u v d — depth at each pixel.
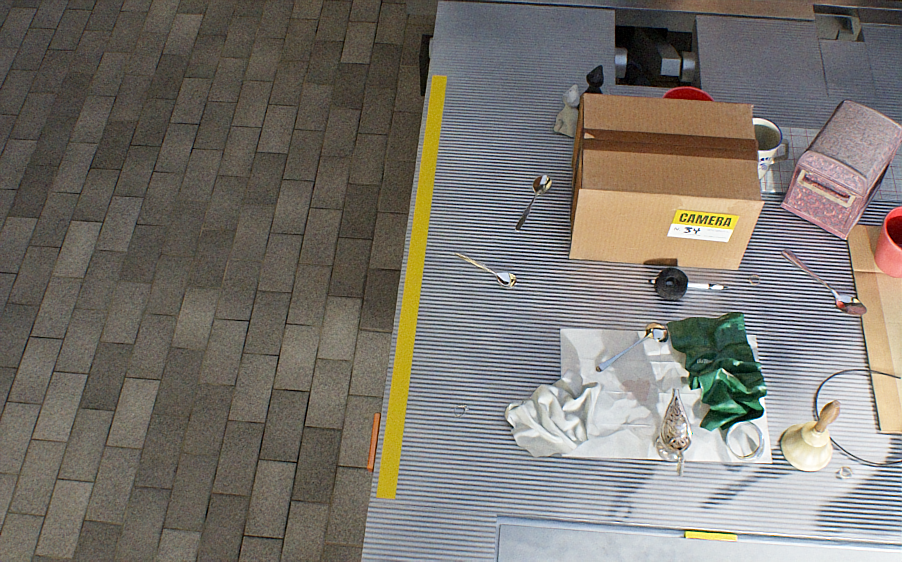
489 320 1.775
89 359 2.733
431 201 1.921
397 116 3.200
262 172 3.083
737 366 1.684
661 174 1.693
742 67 2.105
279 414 2.635
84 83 3.307
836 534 1.551
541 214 1.901
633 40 2.742
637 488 1.600
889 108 2.038
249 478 2.538
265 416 2.632
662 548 1.546
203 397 2.665
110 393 2.675
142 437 2.604
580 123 1.795
